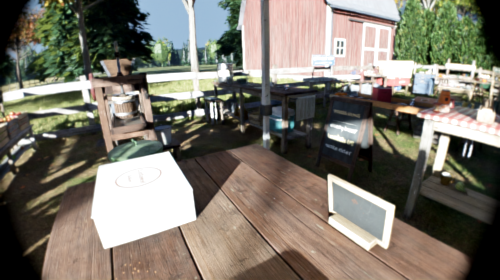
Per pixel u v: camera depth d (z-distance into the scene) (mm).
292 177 666
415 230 426
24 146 3357
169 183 498
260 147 907
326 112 5544
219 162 782
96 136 4201
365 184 2302
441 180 1755
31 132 3443
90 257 382
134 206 416
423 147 1564
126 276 349
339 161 2482
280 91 3041
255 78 14848
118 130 2288
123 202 427
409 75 8009
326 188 603
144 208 429
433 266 336
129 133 2465
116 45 2034
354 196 415
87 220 486
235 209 529
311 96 2955
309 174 681
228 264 379
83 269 354
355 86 6790
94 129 4303
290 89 3215
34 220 1765
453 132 1380
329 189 470
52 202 2054
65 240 418
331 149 2587
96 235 440
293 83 6583
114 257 387
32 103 8643
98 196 446
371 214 391
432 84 7853
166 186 485
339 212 469
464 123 1275
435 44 11777
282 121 3021
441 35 11485
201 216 507
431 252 366
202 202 559
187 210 479
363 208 404
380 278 332
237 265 377
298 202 554
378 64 7732
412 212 1719
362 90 6748
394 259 364
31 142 3473
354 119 2352
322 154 2688
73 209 524
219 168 737
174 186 485
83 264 365
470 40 10304
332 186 461
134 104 2903
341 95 4975
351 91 6458
